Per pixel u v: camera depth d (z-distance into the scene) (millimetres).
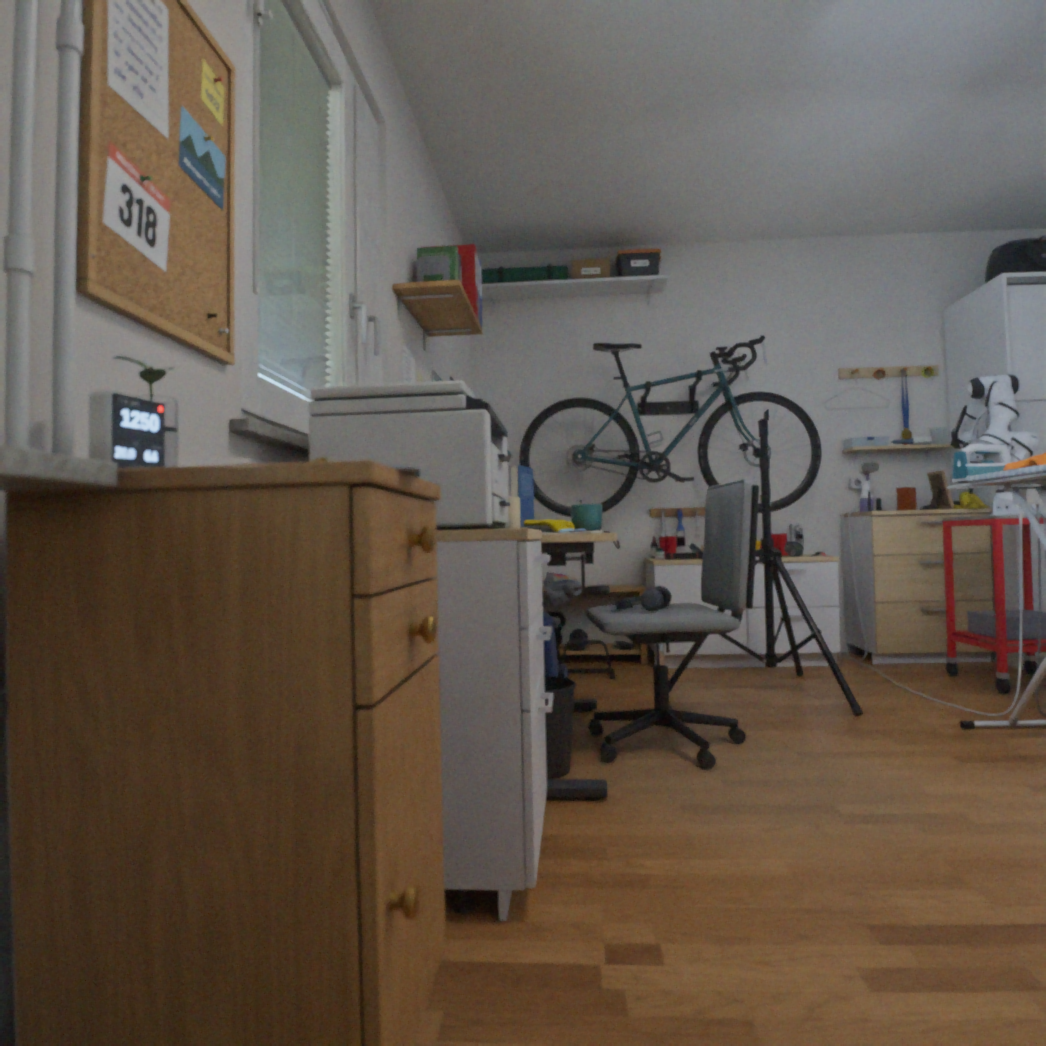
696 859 1564
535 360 4387
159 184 1071
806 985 1107
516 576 1343
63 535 705
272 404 1539
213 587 691
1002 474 2226
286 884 676
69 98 825
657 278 4095
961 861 1505
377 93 2384
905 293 4215
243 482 685
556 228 4088
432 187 3330
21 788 701
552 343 4381
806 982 1115
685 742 2457
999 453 2530
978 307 3806
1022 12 2375
